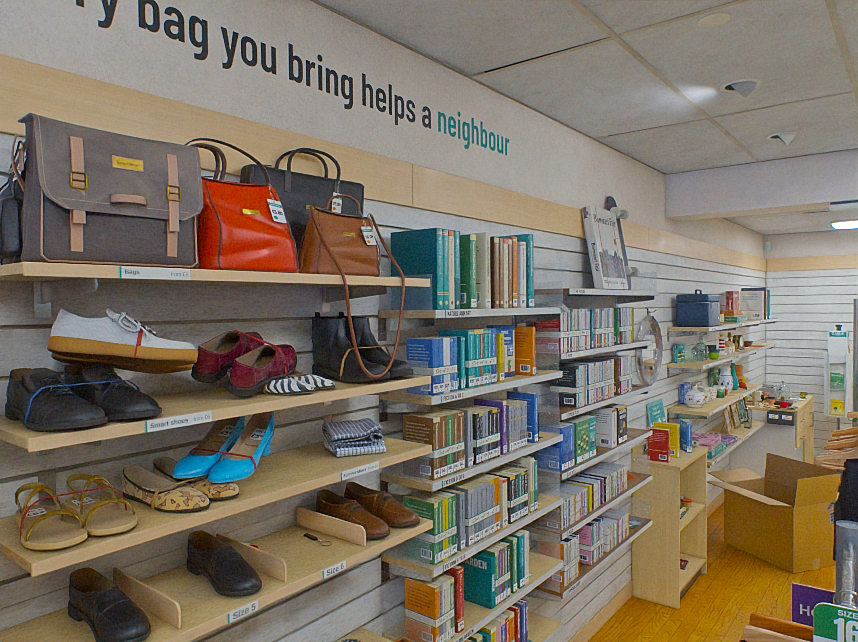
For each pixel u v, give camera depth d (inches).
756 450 225.00
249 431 58.64
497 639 88.50
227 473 51.78
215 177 59.42
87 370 47.63
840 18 78.30
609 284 127.22
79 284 45.06
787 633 49.27
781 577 161.58
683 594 151.87
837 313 265.03
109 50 54.33
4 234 43.44
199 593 53.18
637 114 117.20
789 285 275.88
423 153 88.72
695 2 73.69
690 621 139.81
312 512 68.00
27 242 40.56
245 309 64.63
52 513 42.35
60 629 47.45
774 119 121.45
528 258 93.53
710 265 207.99
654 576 148.62
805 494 163.84
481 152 100.43
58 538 41.52
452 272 78.10
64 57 51.49
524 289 92.35
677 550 145.10
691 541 165.66
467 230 96.24
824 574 163.07
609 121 121.66
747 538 177.55
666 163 158.76
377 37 81.08
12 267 39.48
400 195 83.07
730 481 186.20
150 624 48.05
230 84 63.87
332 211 68.90
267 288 66.80
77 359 47.88
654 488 148.08
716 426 213.91
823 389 268.88
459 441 80.87
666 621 139.93
